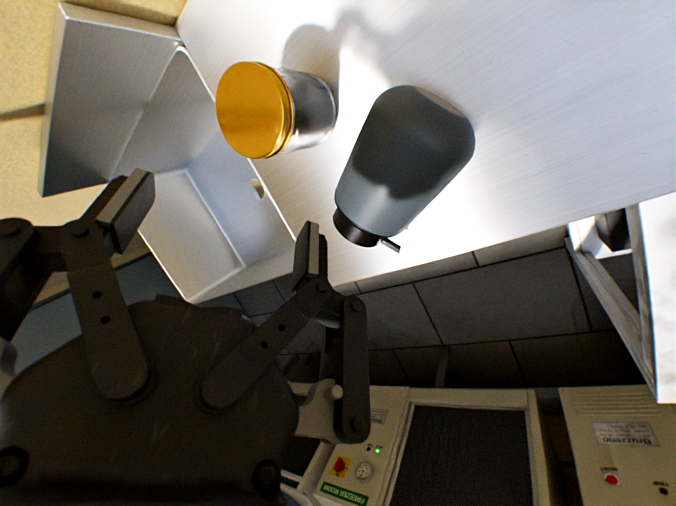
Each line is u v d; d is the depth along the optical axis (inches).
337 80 9.69
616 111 6.50
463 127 6.42
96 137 15.66
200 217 27.86
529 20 6.60
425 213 10.25
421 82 8.46
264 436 3.05
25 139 13.50
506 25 6.87
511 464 27.65
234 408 3.10
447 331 49.45
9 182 15.89
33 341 45.16
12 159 14.25
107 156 18.28
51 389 2.48
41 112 12.52
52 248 3.38
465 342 48.55
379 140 6.82
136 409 2.70
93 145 16.22
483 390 36.79
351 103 9.81
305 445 44.77
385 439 37.09
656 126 6.20
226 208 27.53
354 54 9.04
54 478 2.06
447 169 6.73
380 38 8.46
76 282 2.96
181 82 15.02
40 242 3.36
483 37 7.22
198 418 2.89
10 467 2.07
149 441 2.59
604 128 6.76
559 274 36.24
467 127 6.55
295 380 85.27
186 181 27.85
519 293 40.10
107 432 2.49
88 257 3.35
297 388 59.69
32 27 8.79
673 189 6.50
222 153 24.48
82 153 16.33
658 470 19.57
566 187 7.75
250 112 7.81
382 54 8.64
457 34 7.48
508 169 8.32
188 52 12.38
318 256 5.18
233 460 2.79
